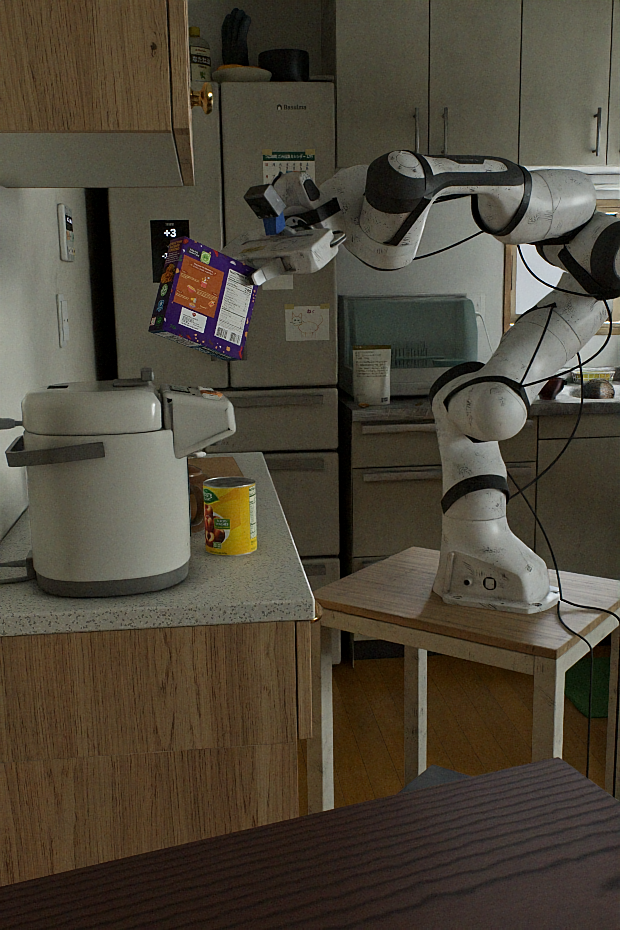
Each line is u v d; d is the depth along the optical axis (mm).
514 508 3087
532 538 3113
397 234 1379
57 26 1030
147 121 1058
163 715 1188
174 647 1174
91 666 1166
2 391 1546
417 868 715
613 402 3032
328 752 1748
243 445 2876
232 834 764
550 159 3150
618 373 3665
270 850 741
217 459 2123
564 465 3078
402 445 3007
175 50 1049
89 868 722
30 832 1198
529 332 1607
